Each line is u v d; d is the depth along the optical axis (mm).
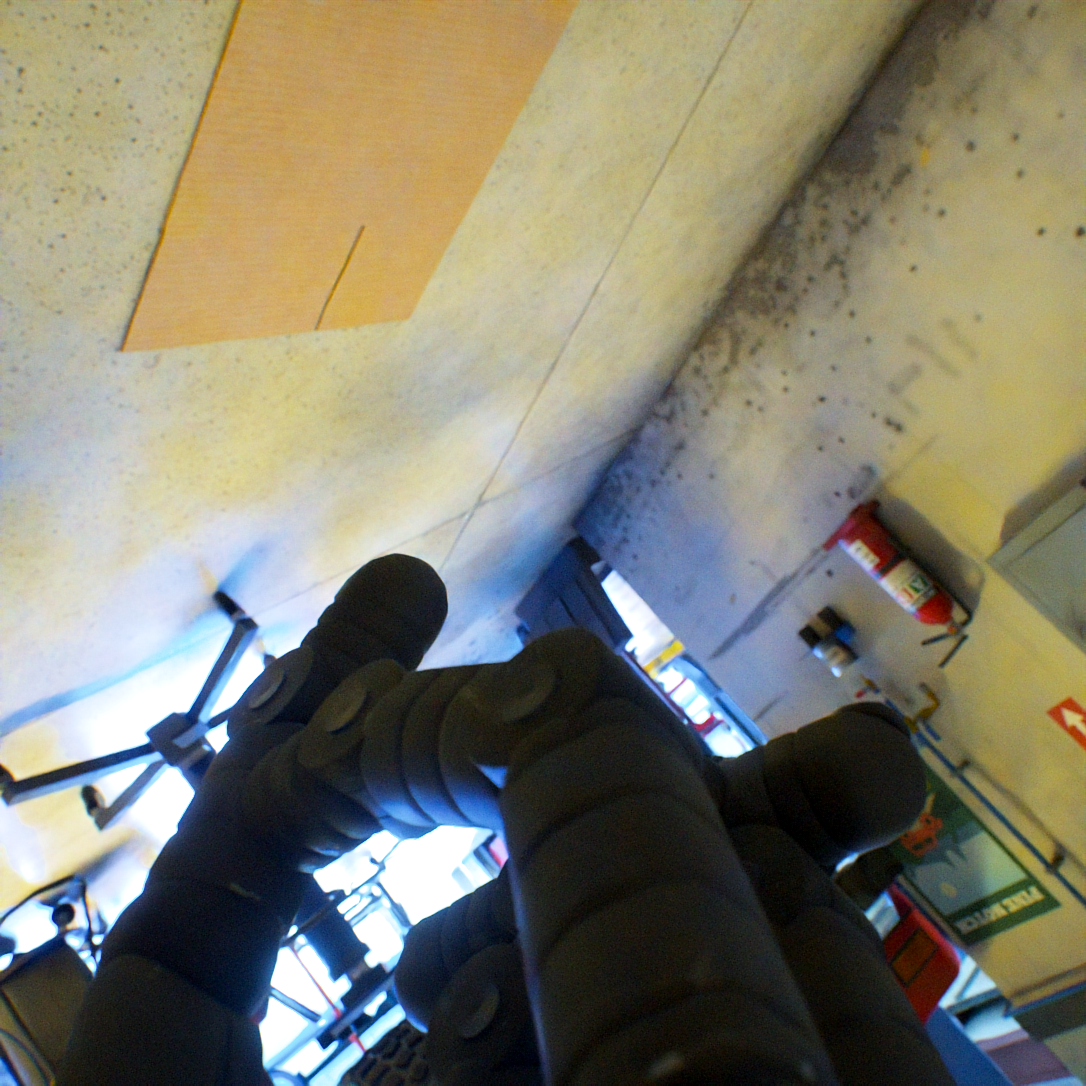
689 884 83
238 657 2722
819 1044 80
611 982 77
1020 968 3936
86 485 2019
